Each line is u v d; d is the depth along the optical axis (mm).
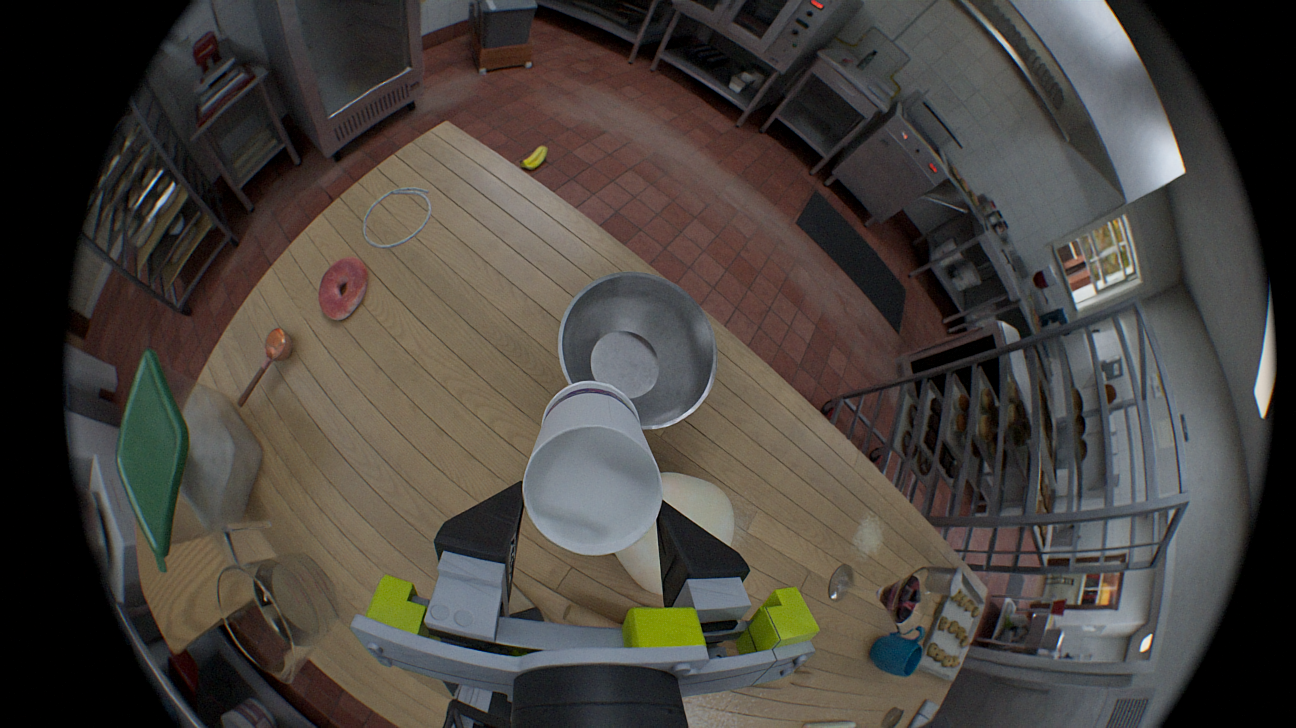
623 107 1850
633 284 446
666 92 2058
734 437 518
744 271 1811
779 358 1749
